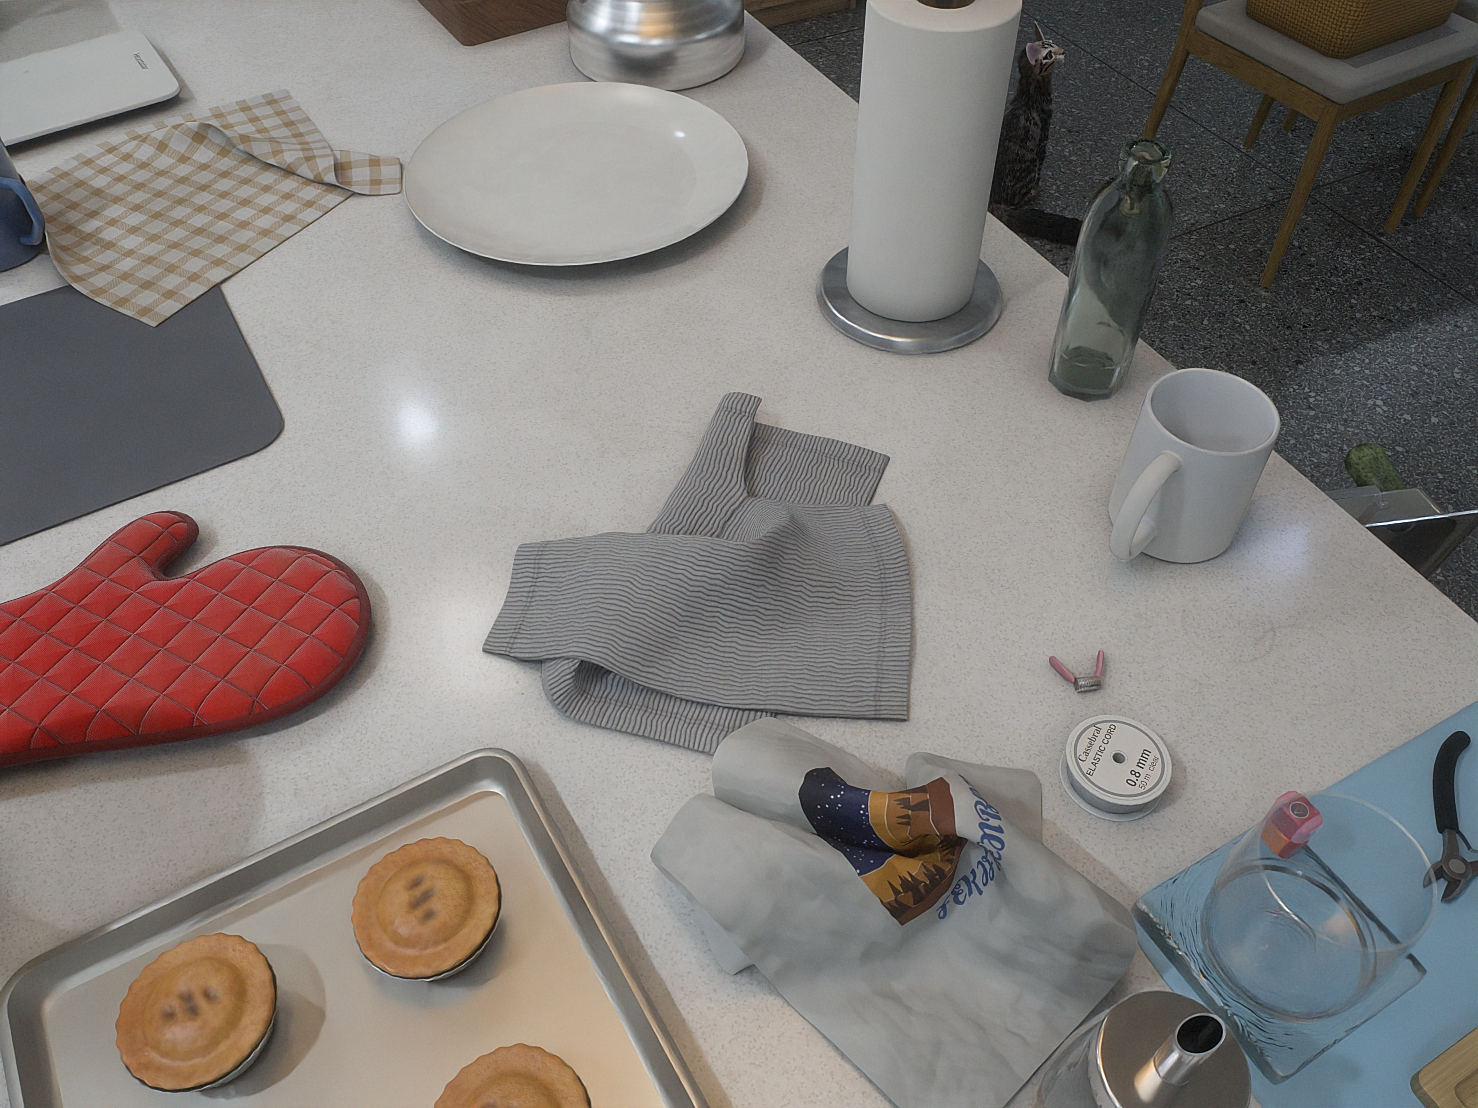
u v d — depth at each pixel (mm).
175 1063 512
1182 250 2528
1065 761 643
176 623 679
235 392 853
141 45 1192
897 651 689
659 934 581
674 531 740
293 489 789
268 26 1257
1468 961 567
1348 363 2273
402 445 817
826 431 823
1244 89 3003
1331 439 2131
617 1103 527
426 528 765
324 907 590
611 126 1092
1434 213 2620
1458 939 574
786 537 709
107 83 1138
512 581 725
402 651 699
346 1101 528
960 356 877
